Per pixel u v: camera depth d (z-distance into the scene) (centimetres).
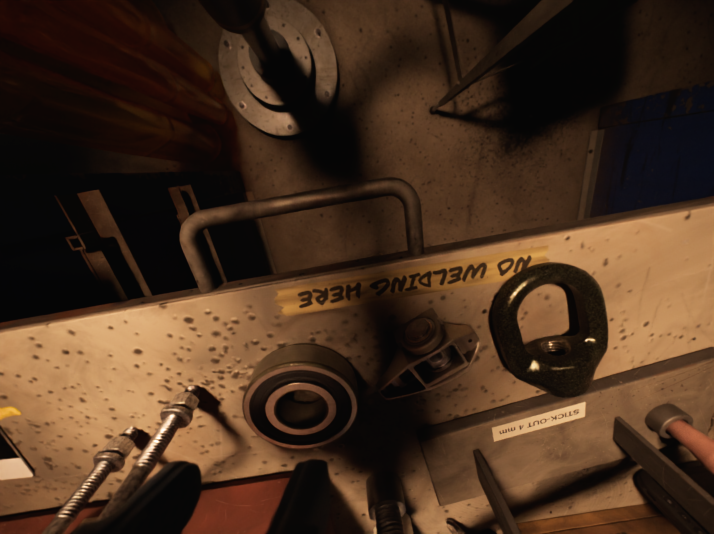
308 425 16.2
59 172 92.0
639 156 86.8
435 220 107.4
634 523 24.4
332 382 15.0
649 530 23.9
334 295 15.1
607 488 24.3
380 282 15.0
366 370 17.3
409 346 14.3
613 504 25.4
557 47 71.2
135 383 16.5
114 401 16.9
